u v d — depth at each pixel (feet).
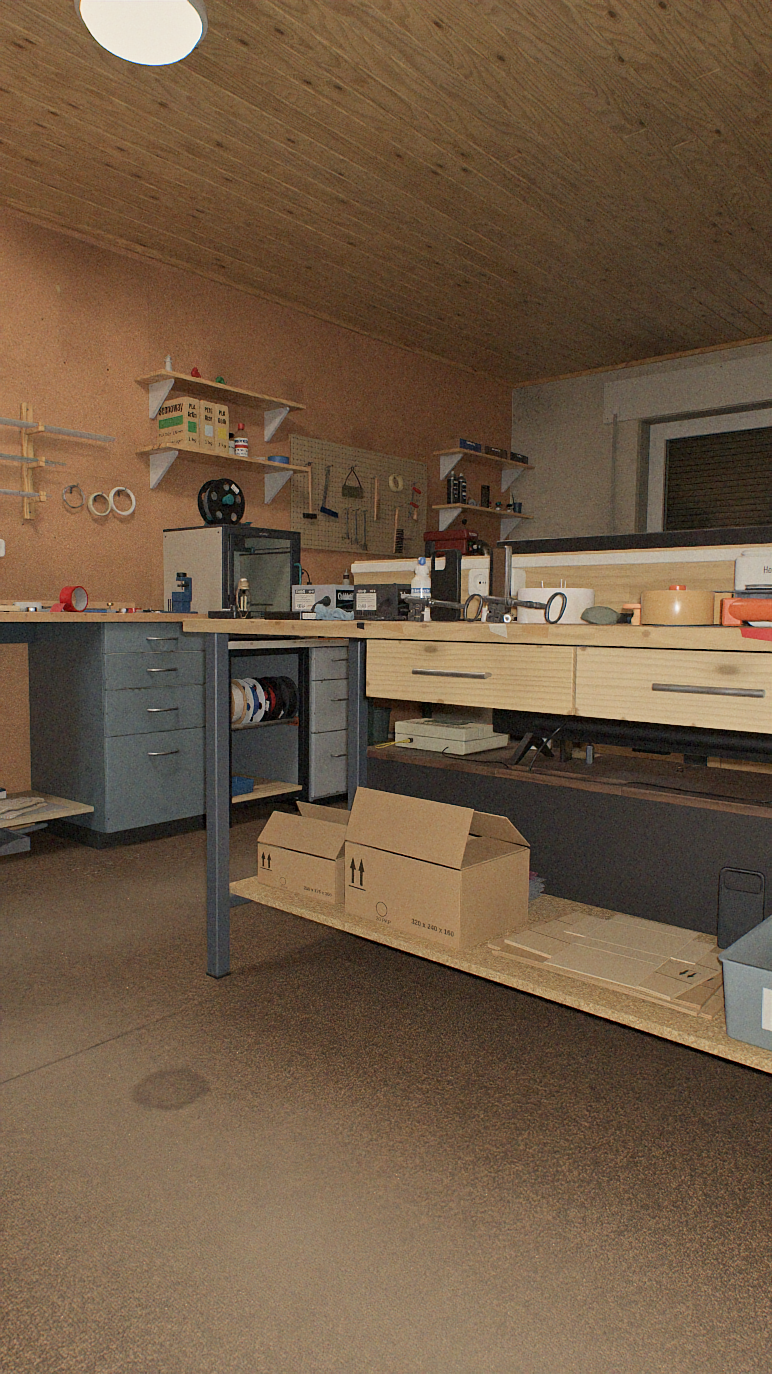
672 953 5.412
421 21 7.557
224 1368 3.338
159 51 7.507
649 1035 6.027
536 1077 5.465
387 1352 3.417
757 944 4.912
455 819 5.775
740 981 4.468
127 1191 4.352
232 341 13.639
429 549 16.666
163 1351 3.412
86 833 10.744
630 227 11.514
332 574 15.591
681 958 5.334
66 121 9.156
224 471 13.676
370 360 15.984
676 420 17.591
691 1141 4.813
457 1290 3.735
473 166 9.988
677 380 16.952
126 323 12.253
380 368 16.197
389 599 6.781
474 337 16.141
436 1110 5.090
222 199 10.850
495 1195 4.349
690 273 13.035
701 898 6.292
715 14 7.432
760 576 5.072
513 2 7.310
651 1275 3.831
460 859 5.658
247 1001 6.493
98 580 12.172
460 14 7.462
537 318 15.079
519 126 9.162
